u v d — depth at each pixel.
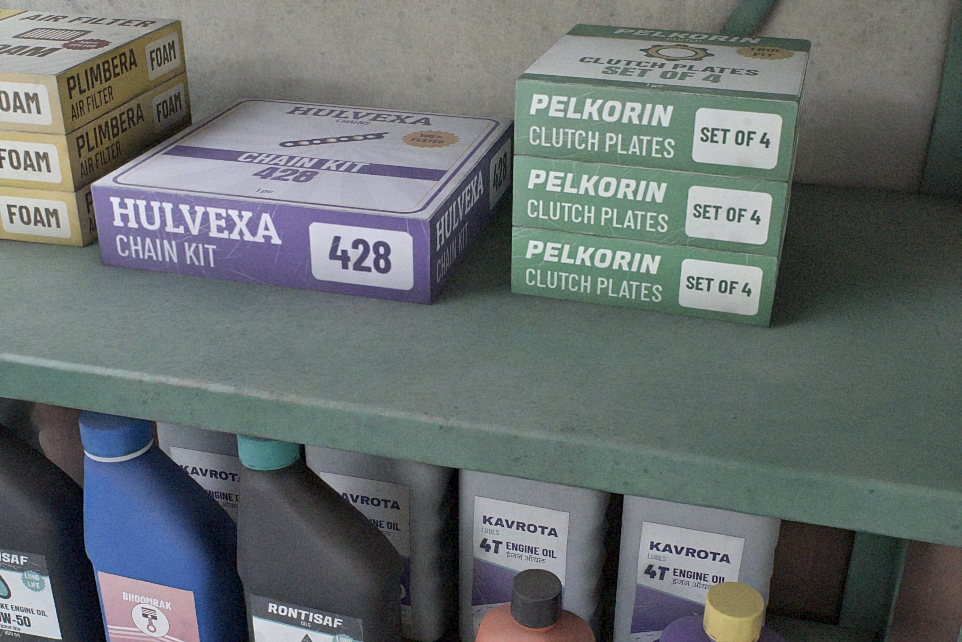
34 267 0.657
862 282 0.645
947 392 0.534
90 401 0.559
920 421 0.510
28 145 0.661
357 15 0.843
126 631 0.835
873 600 0.931
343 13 0.845
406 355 0.564
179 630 0.817
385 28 0.842
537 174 0.595
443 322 0.597
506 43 0.823
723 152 0.561
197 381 0.539
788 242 0.697
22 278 0.643
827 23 0.760
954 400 0.527
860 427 0.505
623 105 0.565
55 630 0.856
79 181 0.672
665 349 0.571
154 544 0.787
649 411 0.517
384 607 0.771
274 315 0.603
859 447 0.491
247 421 0.539
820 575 0.949
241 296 0.624
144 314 0.603
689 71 0.591
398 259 0.607
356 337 0.581
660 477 0.492
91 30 0.738
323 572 0.756
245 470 0.758
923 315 0.607
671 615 0.847
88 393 0.557
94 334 0.582
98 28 0.744
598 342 0.577
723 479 0.484
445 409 0.517
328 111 0.770
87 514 0.798
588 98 0.569
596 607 0.900
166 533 0.782
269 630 0.796
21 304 0.613
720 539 0.806
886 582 0.920
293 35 0.863
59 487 0.835
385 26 0.841
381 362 0.557
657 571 0.833
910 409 0.520
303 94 0.882
